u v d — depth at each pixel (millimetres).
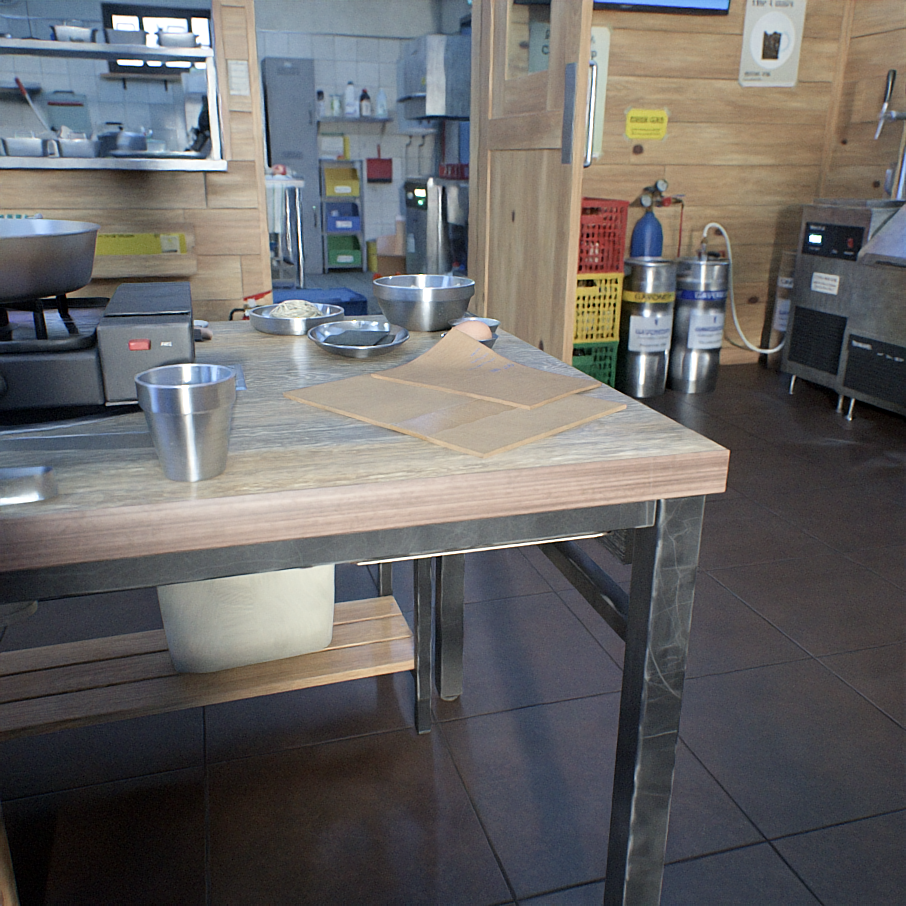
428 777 1384
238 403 849
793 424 3296
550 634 1807
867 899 1167
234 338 1161
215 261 3435
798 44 3843
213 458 639
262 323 1182
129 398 796
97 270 3254
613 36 3601
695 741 1477
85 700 1351
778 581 2049
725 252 4078
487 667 1687
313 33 7413
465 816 1303
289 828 1277
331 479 647
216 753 1437
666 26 3651
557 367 1012
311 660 1463
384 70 7677
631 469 703
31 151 3285
